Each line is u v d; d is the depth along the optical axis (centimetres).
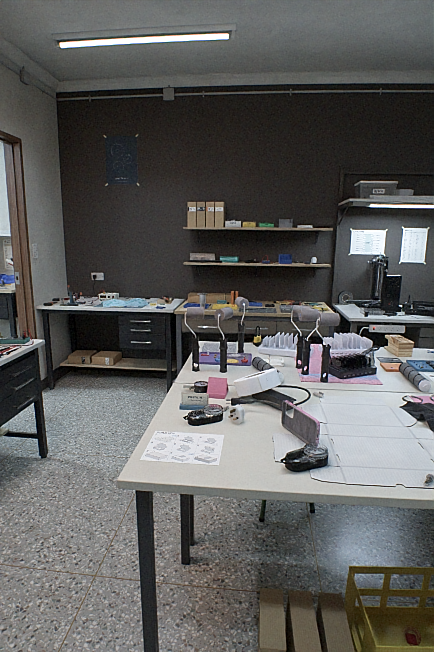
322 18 245.3
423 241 352.6
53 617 140.3
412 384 155.8
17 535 180.4
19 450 254.3
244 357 179.8
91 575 159.5
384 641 131.5
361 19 244.9
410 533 183.8
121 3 230.8
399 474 94.9
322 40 273.9
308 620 118.4
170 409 131.7
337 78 329.6
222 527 188.4
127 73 334.7
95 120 359.1
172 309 327.5
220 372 168.6
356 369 163.0
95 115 358.2
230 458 102.5
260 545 177.1
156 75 339.2
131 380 384.0
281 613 120.8
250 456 103.5
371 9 233.2
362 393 146.5
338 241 356.0
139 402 332.8
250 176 356.1
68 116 360.7
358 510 200.5
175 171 361.8
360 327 374.9
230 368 173.9
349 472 95.8
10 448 256.5
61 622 138.5
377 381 157.8
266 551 173.6
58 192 371.2
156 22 252.7
